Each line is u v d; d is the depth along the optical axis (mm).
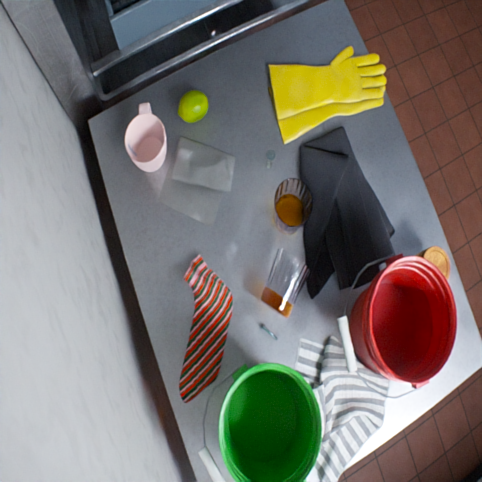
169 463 896
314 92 1000
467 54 2083
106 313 805
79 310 637
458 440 1753
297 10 1093
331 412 862
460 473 1727
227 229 957
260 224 960
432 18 2112
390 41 2076
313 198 946
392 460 1738
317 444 708
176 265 941
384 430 890
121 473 565
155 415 933
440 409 1777
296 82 1006
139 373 921
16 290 427
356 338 859
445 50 2081
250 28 1067
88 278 754
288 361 912
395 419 894
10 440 315
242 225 959
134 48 1028
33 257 509
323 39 1044
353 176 954
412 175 989
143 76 1028
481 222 1926
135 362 919
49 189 671
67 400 470
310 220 937
